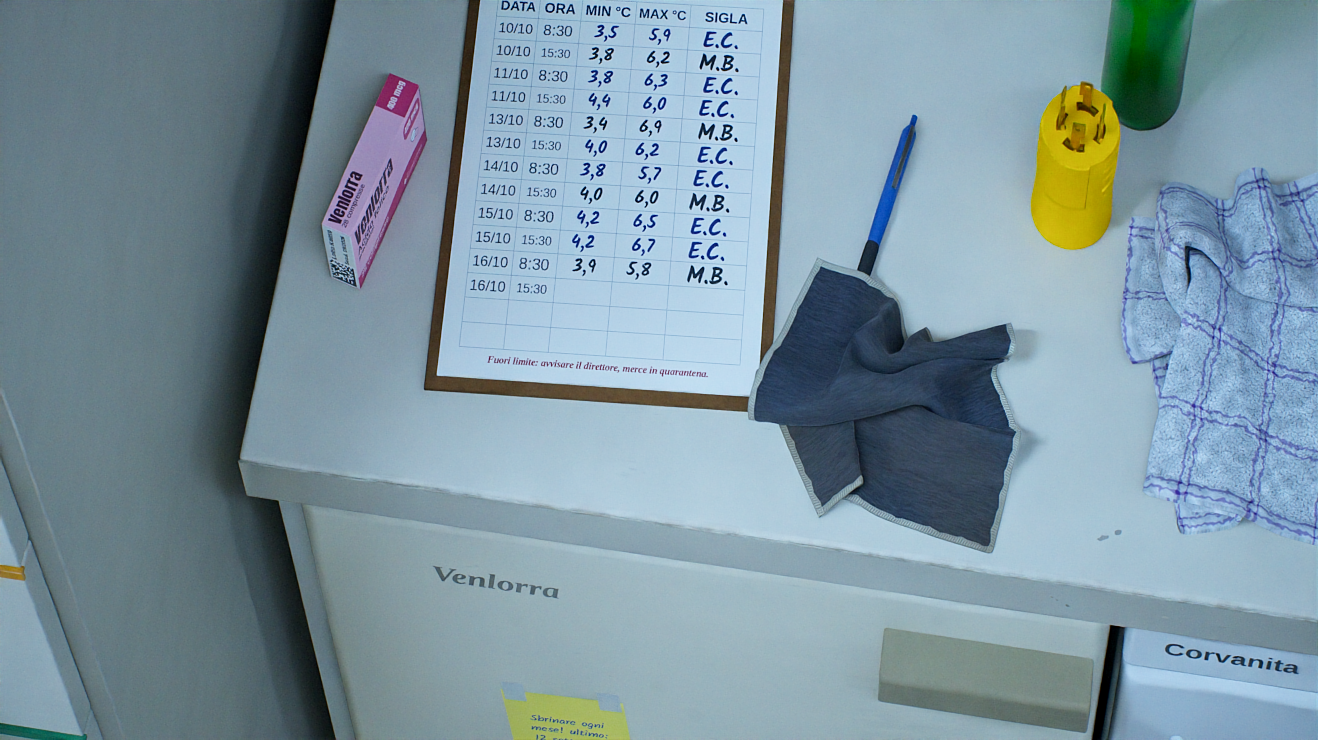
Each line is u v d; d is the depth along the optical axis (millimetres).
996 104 2030
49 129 1625
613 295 1972
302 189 2023
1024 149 2013
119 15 1731
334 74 2061
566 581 2017
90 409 1745
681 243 1987
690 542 1917
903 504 1901
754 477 1916
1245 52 2040
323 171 2028
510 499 1919
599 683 2118
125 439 1821
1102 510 1896
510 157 2021
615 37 2060
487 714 2183
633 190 2006
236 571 2123
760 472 1917
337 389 1956
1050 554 1885
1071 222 1958
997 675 1974
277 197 2142
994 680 1973
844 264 1981
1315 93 2023
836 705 2083
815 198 2003
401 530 2004
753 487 1913
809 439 1923
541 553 1995
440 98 2050
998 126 2022
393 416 1945
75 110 1667
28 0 1572
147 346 1850
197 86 1908
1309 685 1954
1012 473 1910
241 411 2096
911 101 2033
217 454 2041
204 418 1999
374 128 1977
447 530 1996
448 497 1926
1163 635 1938
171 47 1842
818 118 2030
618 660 2088
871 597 1965
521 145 2025
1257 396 1915
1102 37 2049
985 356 1923
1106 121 1928
